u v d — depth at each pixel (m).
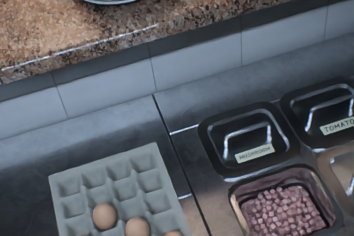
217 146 1.082
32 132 1.161
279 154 1.052
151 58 1.130
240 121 1.119
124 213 0.992
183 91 1.189
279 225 0.971
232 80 1.194
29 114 1.137
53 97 1.124
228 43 1.165
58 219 0.984
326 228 0.931
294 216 0.989
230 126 1.113
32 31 0.933
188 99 1.172
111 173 1.051
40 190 1.058
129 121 1.150
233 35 1.153
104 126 1.148
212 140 1.093
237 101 1.152
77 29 0.922
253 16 1.133
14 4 0.992
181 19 0.917
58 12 0.960
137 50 1.103
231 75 1.205
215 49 1.166
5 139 1.156
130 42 0.916
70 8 0.964
